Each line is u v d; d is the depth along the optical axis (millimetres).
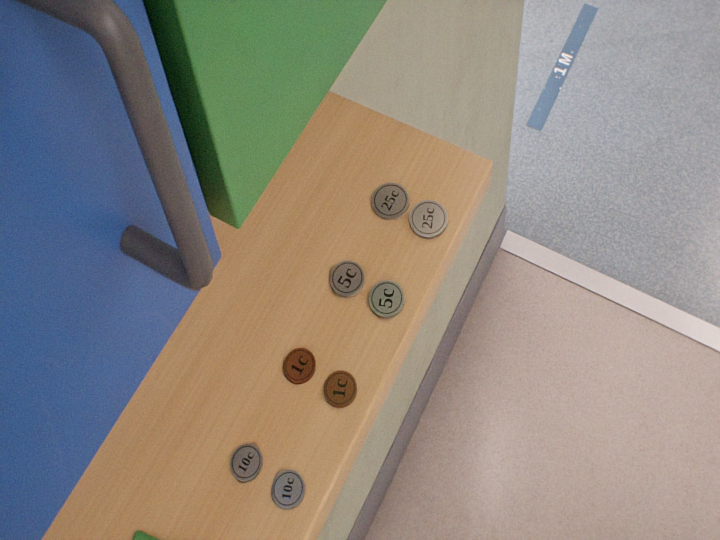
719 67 1918
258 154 361
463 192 499
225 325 465
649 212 1728
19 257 246
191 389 447
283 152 382
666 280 1643
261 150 362
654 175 1775
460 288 1513
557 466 1470
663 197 1744
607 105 1883
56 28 231
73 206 261
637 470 1456
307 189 509
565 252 1693
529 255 1693
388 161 516
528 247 1702
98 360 300
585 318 1614
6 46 216
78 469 311
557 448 1487
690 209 1724
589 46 1980
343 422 431
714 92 1880
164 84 284
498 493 1454
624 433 1492
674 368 1548
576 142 1835
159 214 307
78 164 257
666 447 1473
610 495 1437
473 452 1495
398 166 513
